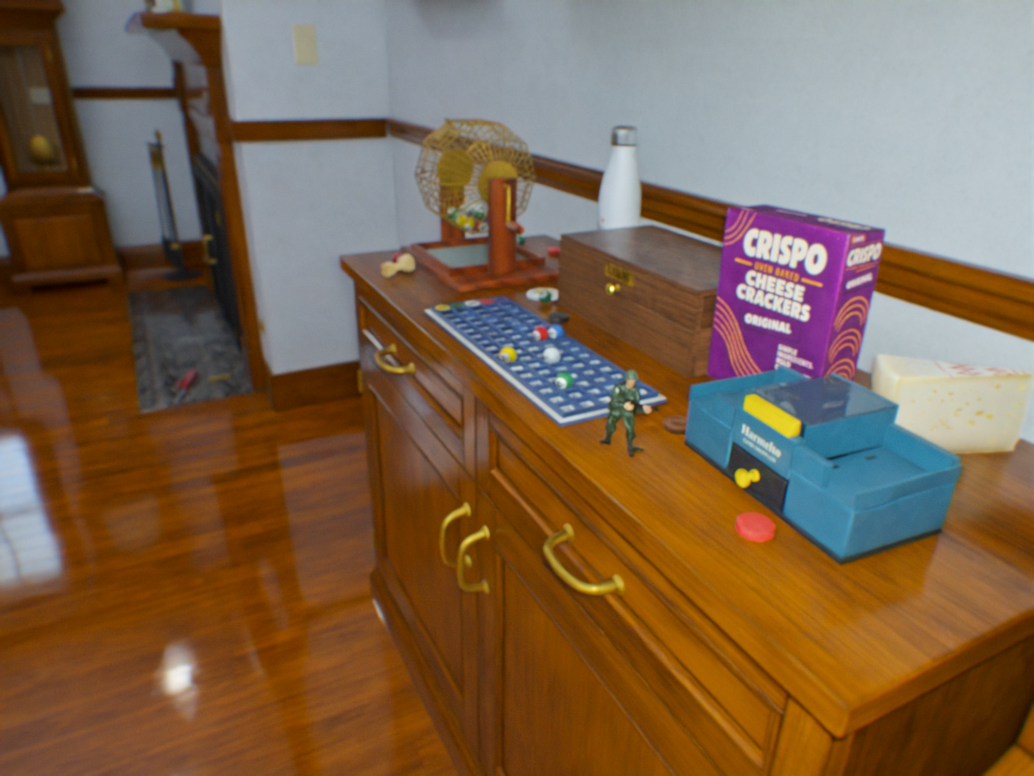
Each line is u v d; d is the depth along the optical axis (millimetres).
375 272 1330
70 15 3801
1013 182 778
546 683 957
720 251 1049
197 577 1858
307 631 1693
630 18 1288
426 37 2114
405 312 1131
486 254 1401
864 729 515
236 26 2198
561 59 1507
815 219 775
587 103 1453
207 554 1943
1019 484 701
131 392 2841
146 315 3639
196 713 1479
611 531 719
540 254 1469
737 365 869
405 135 2375
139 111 4101
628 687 745
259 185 2397
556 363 924
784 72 1016
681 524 632
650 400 846
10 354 3166
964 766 645
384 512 1611
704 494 676
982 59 783
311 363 2714
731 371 880
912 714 545
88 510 2117
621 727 791
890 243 912
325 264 2597
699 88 1168
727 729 606
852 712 460
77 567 1885
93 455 2401
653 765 743
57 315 3631
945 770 626
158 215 4343
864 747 527
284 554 1948
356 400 2811
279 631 1691
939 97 831
